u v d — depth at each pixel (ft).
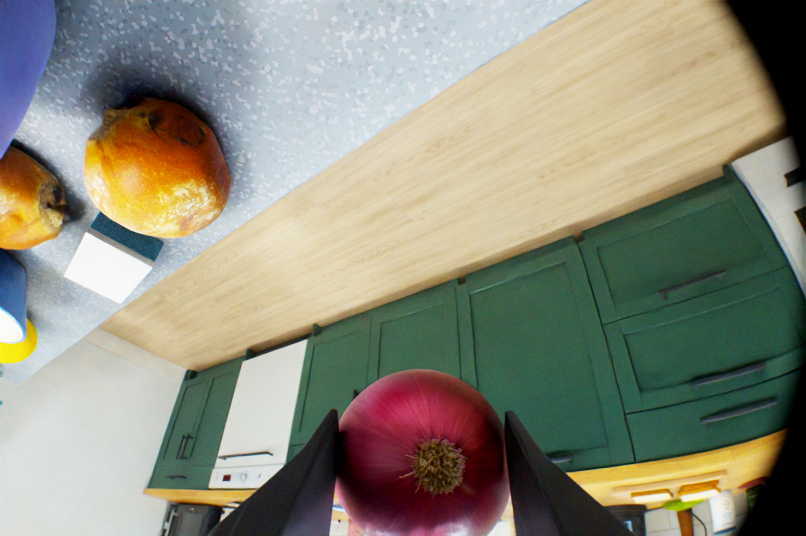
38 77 0.648
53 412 7.618
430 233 5.361
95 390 8.392
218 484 6.852
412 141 4.296
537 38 3.306
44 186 1.011
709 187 4.096
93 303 1.618
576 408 3.813
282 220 5.479
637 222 4.301
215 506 7.769
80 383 8.207
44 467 7.143
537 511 0.367
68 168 1.035
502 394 4.418
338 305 7.005
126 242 1.156
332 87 0.793
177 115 0.812
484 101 3.843
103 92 0.845
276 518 0.356
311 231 5.587
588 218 4.830
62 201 1.099
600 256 4.447
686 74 3.287
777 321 2.912
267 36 0.724
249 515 0.361
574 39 3.258
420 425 0.478
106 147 0.787
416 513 0.448
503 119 3.966
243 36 0.728
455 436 0.469
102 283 1.287
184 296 7.342
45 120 0.914
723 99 3.377
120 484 8.088
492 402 4.448
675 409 3.193
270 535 0.337
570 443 3.682
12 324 1.492
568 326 4.302
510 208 4.866
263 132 0.893
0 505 6.331
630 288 4.032
